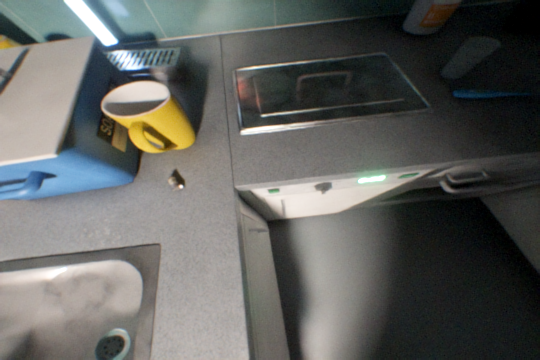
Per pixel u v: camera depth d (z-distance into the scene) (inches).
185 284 8.84
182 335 7.94
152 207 10.78
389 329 34.65
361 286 38.05
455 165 11.96
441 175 16.72
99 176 9.73
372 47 17.03
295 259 41.06
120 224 10.40
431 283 37.65
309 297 37.64
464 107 13.07
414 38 17.34
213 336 7.87
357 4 18.42
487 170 17.08
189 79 16.25
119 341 13.59
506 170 18.12
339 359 33.09
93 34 18.42
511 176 21.48
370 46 17.12
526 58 15.17
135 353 7.70
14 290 13.54
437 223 43.02
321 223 44.43
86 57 10.14
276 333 21.36
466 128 12.22
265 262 24.54
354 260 40.34
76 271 15.73
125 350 13.33
